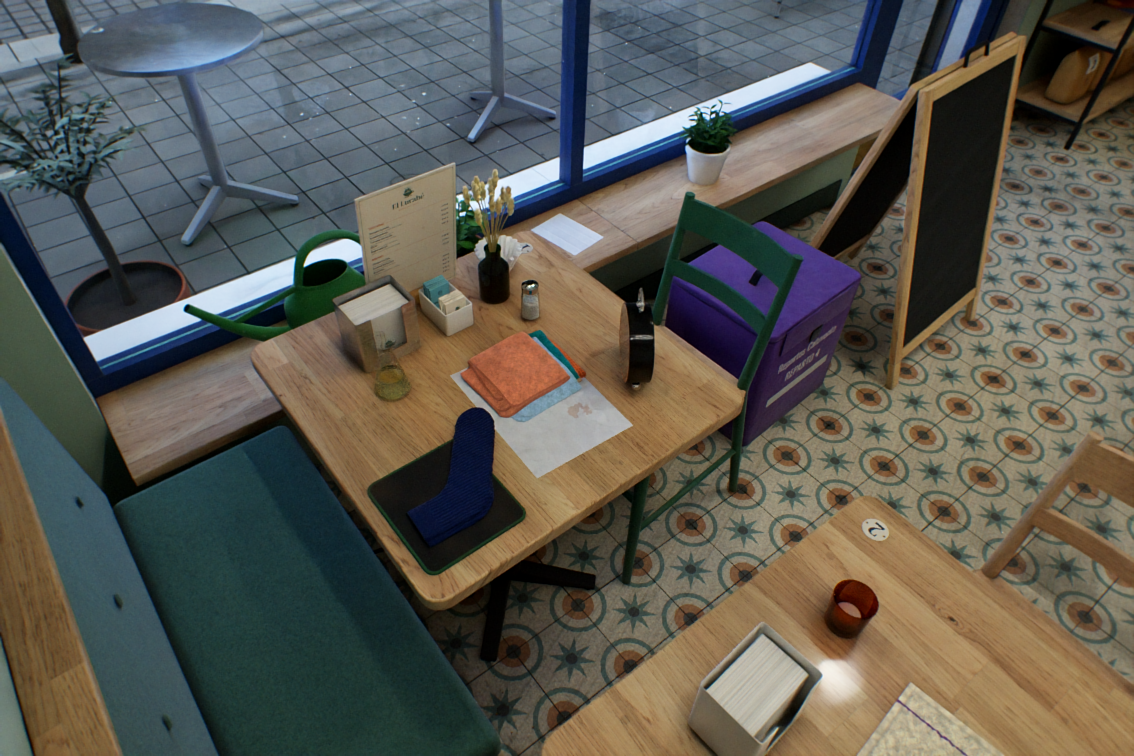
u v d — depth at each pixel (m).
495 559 1.194
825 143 2.698
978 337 2.708
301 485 1.621
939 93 2.025
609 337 1.562
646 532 2.111
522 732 1.729
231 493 1.603
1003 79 2.261
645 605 1.956
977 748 1.005
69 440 1.700
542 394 1.423
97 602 1.056
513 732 1.729
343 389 1.445
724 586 1.999
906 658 1.094
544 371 1.441
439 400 1.430
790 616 1.136
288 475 1.639
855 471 2.275
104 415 1.742
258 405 1.772
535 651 1.864
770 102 2.806
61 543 1.054
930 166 2.148
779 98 2.830
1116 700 1.057
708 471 2.004
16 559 0.930
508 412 1.403
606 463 1.332
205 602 1.428
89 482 1.471
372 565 1.491
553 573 1.966
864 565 1.199
